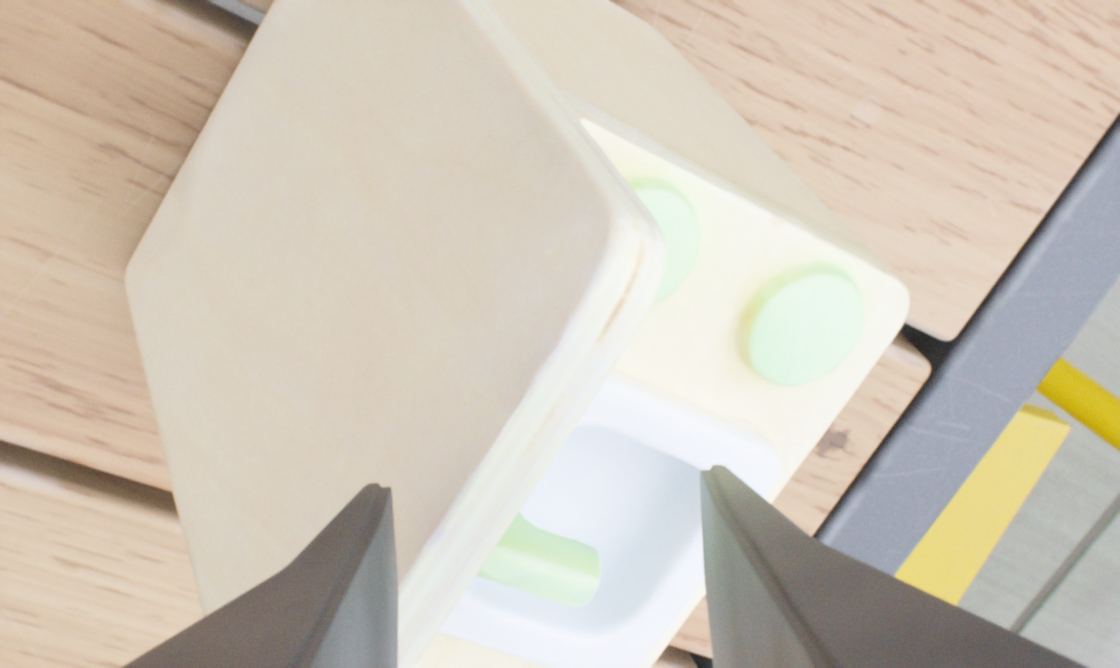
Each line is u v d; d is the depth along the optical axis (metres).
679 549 0.253
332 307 0.231
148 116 0.295
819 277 0.235
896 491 0.401
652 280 0.186
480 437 0.191
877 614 0.131
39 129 0.290
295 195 0.254
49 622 0.344
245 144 0.278
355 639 0.148
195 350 0.266
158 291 0.288
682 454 0.242
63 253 0.303
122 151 0.297
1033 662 0.120
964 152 0.357
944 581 0.837
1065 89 0.357
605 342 0.187
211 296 0.268
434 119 0.226
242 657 0.129
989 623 0.128
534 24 0.249
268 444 0.233
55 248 0.302
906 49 0.339
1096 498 1.548
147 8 0.286
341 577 0.148
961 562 0.834
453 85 0.224
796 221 0.236
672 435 0.239
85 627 0.347
